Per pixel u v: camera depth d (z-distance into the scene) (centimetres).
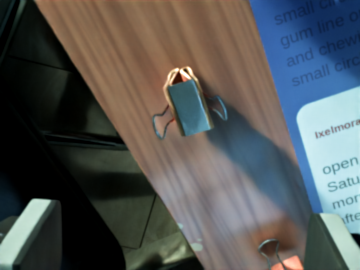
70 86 112.2
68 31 30.5
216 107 32.9
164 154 34.3
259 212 36.5
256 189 35.7
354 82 31.9
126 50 31.1
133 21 30.4
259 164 34.8
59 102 113.8
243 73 31.9
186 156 34.4
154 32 30.7
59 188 67.7
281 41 30.5
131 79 32.0
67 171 71.6
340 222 14.1
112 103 32.6
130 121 33.2
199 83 32.1
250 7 30.1
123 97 32.5
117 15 30.2
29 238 12.5
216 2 29.9
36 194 64.1
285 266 36.2
